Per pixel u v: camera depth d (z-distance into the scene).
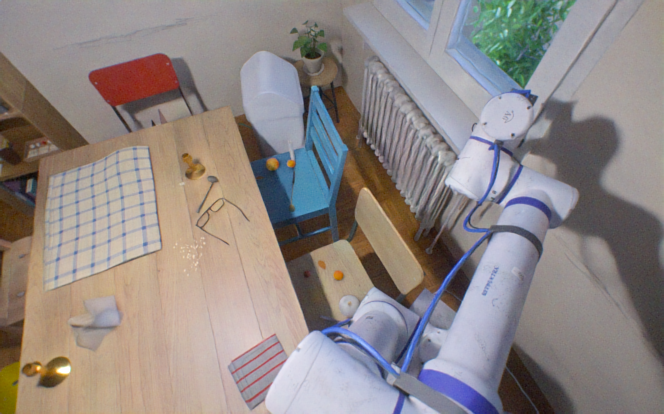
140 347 1.007
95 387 0.951
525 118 0.659
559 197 0.653
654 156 0.767
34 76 1.782
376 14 1.703
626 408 1.087
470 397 0.404
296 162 1.766
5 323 1.344
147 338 1.020
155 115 2.244
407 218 2.078
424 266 1.906
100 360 0.989
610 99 0.815
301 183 1.691
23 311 1.371
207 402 0.925
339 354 0.437
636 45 0.728
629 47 0.741
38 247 1.196
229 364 0.971
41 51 1.705
